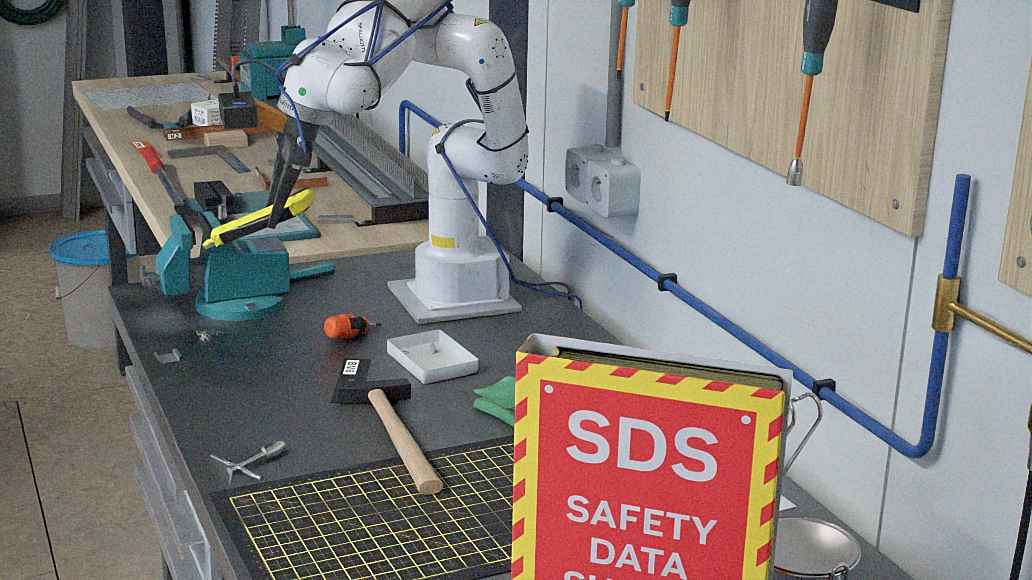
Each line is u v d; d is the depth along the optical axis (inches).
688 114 78.12
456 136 87.61
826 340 69.89
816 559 62.66
